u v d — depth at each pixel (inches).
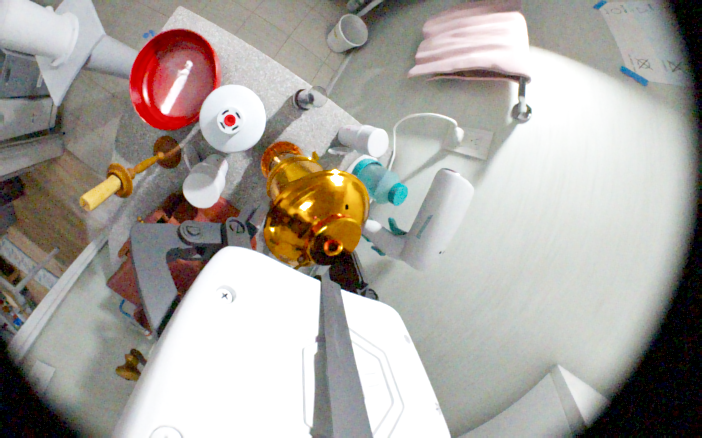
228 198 10.91
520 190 6.80
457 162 12.00
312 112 12.26
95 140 20.05
